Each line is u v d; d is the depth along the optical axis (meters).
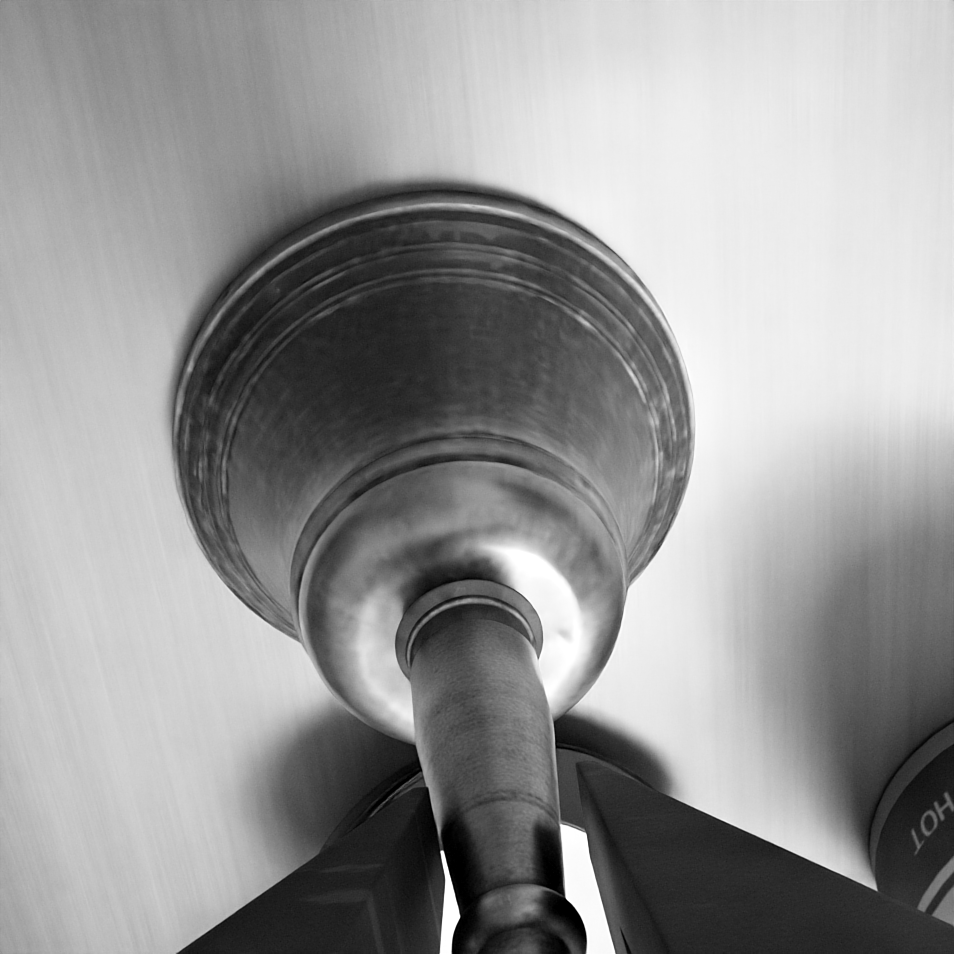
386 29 0.189
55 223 0.196
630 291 0.202
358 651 0.168
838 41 0.195
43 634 0.225
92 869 0.246
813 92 0.198
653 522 0.213
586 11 0.190
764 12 0.193
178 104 0.191
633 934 0.113
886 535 0.231
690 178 0.202
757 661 0.240
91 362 0.205
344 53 0.190
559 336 0.191
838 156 0.203
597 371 0.193
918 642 0.242
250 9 0.186
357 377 0.183
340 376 0.184
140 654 0.228
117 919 0.252
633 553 0.213
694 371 0.215
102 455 0.212
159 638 0.227
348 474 0.172
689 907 0.100
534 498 0.165
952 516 0.231
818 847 0.260
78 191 0.194
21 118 0.189
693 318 0.211
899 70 0.198
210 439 0.201
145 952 0.256
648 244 0.206
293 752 0.239
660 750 0.246
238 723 0.236
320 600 0.168
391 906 0.119
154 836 0.244
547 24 0.191
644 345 0.202
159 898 0.250
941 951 0.087
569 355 0.190
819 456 0.224
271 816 0.245
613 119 0.197
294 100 0.192
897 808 0.247
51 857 0.244
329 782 0.243
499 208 0.196
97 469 0.213
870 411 0.221
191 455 0.204
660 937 0.096
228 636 0.228
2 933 0.250
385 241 0.193
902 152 0.203
